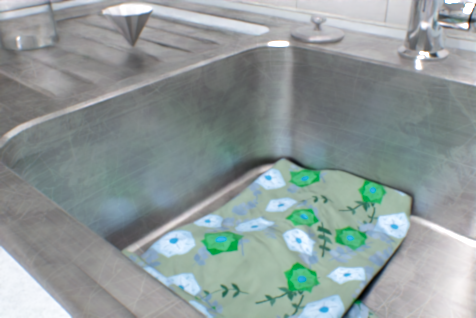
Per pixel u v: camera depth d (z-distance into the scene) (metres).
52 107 0.395
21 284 0.217
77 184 0.418
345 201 0.539
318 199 0.528
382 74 0.491
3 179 0.294
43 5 0.790
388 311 0.408
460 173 0.470
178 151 0.504
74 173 0.413
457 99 0.447
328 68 0.534
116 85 0.439
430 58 0.480
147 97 0.453
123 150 0.448
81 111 0.402
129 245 0.485
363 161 0.544
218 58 0.515
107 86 0.437
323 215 0.509
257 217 0.522
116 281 0.214
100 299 0.203
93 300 0.202
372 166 0.538
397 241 0.480
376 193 0.535
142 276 0.217
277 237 0.461
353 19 0.650
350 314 0.401
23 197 0.276
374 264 0.440
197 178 0.539
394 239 0.482
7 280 0.219
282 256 0.441
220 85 0.527
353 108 0.529
